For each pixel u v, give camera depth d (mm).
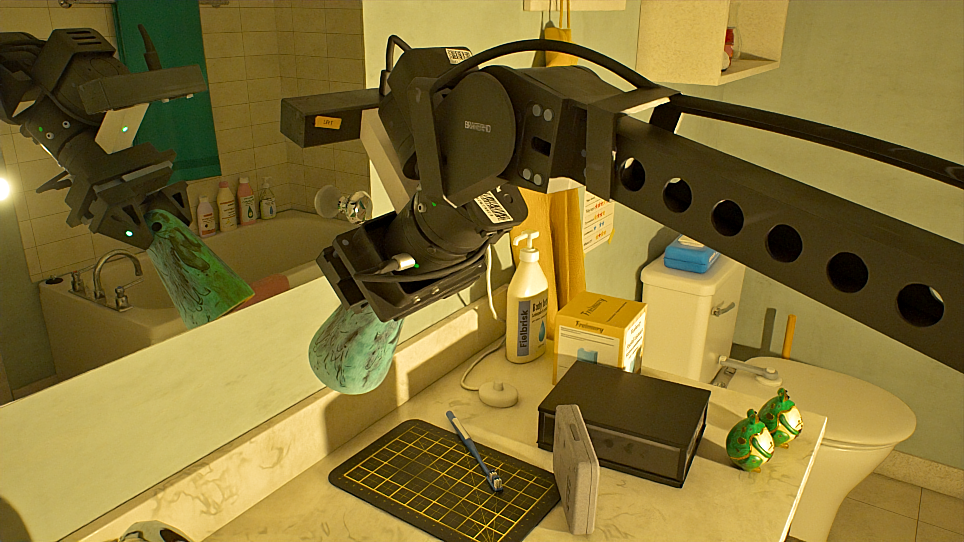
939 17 1941
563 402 977
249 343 841
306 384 936
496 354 1258
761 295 2422
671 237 2140
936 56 1970
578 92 362
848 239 270
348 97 522
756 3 2003
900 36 2001
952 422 2214
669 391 1008
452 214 453
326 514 862
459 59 469
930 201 2076
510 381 1169
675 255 1883
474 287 1243
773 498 899
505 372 1197
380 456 968
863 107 2099
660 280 1868
